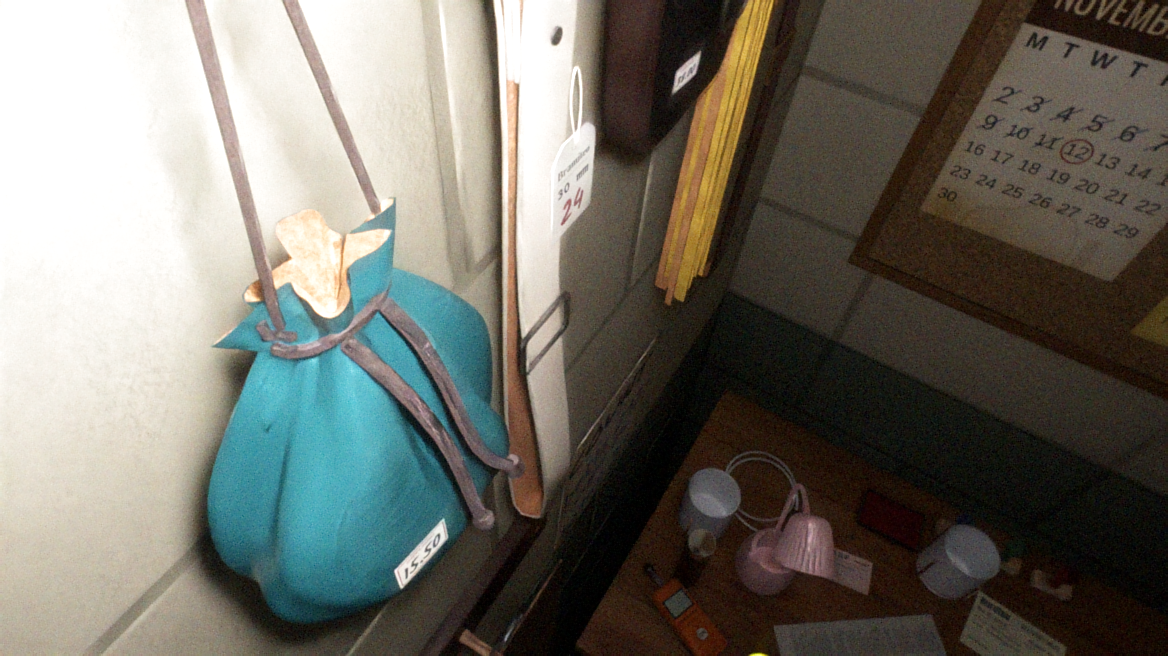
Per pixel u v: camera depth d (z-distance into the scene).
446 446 0.183
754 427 1.413
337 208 0.254
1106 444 1.062
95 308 0.188
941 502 1.333
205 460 0.253
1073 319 0.940
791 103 0.967
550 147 0.255
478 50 0.285
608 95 0.293
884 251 1.027
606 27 0.274
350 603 0.196
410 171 0.281
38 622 0.221
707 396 1.533
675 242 0.521
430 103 0.273
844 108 0.931
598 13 0.360
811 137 0.985
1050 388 1.048
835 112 0.941
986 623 1.197
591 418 0.776
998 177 0.868
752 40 0.401
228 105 0.110
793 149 1.013
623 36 0.271
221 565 0.294
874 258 1.045
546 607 0.750
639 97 0.287
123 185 0.179
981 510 1.306
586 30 0.357
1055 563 1.271
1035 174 0.842
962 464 1.253
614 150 0.468
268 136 0.212
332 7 0.211
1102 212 0.830
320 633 0.411
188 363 0.225
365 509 0.177
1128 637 1.197
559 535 0.911
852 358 1.226
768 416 1.431
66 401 0.193
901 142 0.921
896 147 0.929
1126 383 0.977
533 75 0.221
